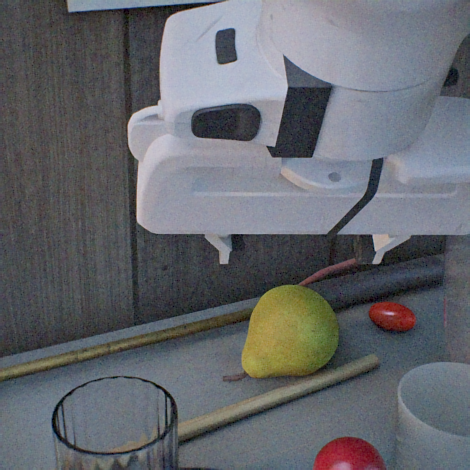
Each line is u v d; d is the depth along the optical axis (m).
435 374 0.641
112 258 0.674
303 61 0.337
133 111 0.627
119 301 0.694
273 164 0.415
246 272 0.746
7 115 0.587
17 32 0.567
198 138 0.375
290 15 0.333
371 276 0.727
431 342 0.681
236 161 0.412
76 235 0.650
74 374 0.630
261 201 0.442
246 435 0.571
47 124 0.603
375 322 0.694
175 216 0.449
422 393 0.618
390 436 0.573
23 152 0.603
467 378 0.637
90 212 0.648
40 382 0.620
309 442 0.566
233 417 0.578
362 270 0.809
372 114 0.349
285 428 0.579
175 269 0.708
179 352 0.660
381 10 0.303
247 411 0.584
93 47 0.595
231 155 0.410
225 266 0.726
